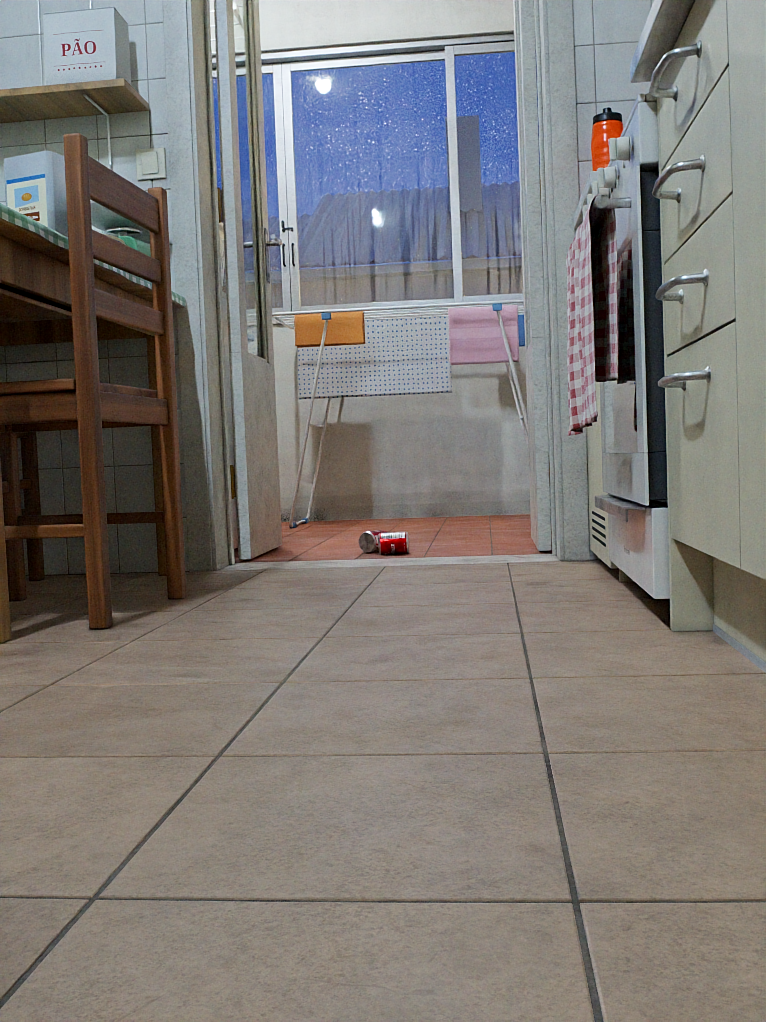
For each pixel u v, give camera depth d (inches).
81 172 70.31
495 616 71.48
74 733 44.15
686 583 62.50
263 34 185.65
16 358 109.87
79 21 100.44
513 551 117.52
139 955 23.78
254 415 121.34
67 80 100.80
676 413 59.06
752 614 53.09
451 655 58.25
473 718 44.19
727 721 41.99
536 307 112.18
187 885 27.71
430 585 89.86
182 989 22.15
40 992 22.19
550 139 102.88
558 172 102.78
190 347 107.65
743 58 41.36
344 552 124.51
